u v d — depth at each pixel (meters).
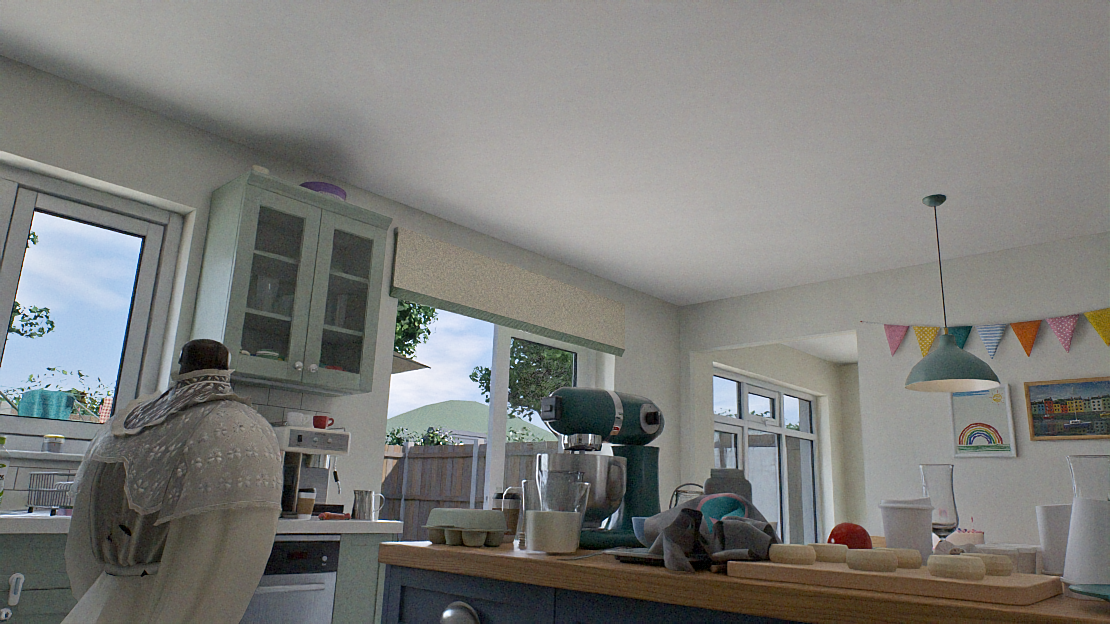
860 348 4.575
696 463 5.283
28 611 1.993
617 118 2.899
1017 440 3.915
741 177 3.371
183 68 2.669
